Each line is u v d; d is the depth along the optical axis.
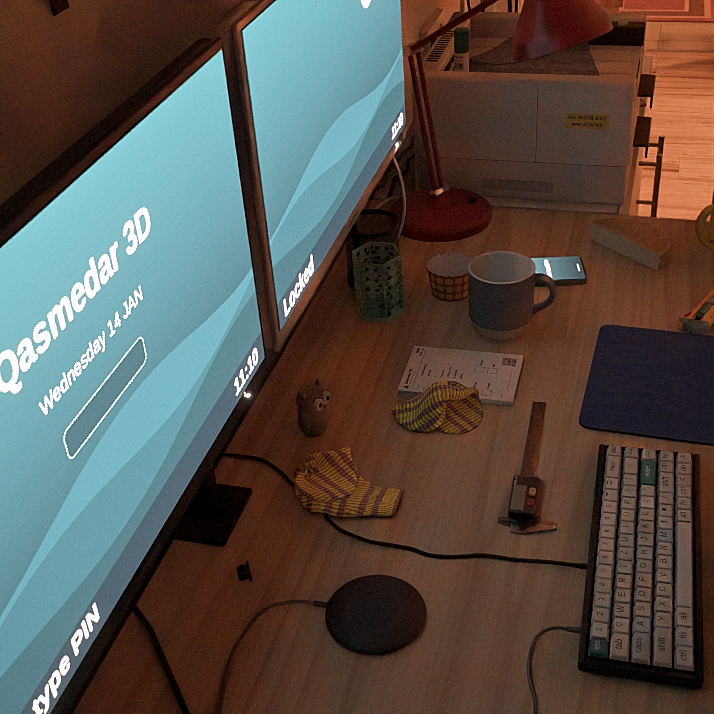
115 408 0.730
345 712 0.962
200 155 0.823
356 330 1.486
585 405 1.304
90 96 0.950
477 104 1.747
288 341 1.549
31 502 0.639
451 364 1.390
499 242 1.668
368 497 1.183
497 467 1.226
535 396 1.333
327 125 1.125
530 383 1.356
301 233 1.078
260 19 0.914
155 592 1.099
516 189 1.813
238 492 1.208
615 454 1.196
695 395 1.306
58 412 0.659
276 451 1.277
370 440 1.282
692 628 0.991
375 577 1.082
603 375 1.353
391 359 1.421
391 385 1.372
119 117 0.715
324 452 1.244
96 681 1.009
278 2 0.951
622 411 1.290
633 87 1.664
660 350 1.390
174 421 0.826
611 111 1.693
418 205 1.747
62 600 0.687
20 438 0.621
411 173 1.947
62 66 0.902
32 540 0.644
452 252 1.558
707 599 1.043
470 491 1.195
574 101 1.700
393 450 1.264
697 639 0.983
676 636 0.982
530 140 1.757
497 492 1.191
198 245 0.836
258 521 1.177
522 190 1.811
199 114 0.814
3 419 0.602
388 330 1.480
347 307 1.538
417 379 1.368
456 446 1.262
